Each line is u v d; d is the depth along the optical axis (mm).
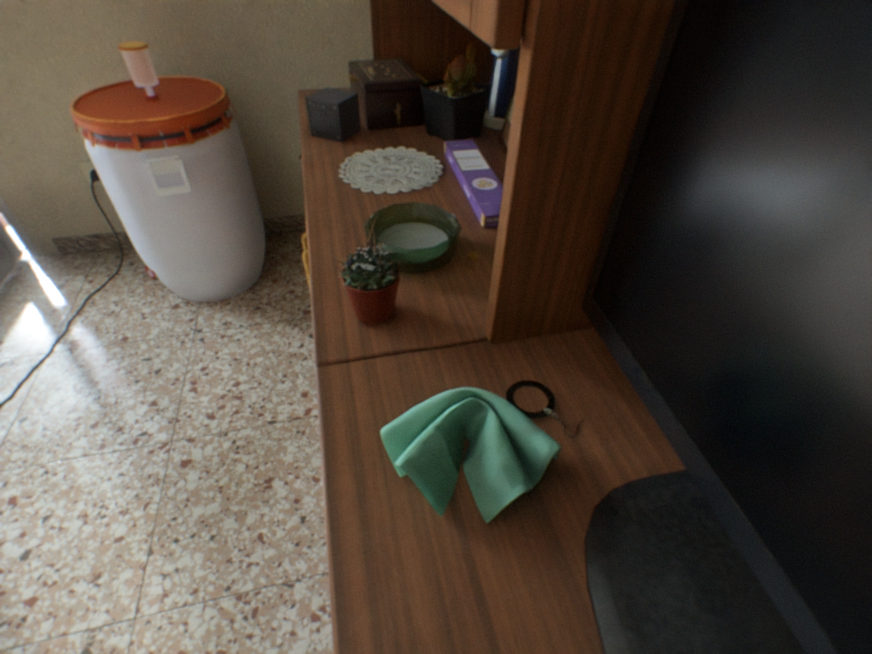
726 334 254
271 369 1364
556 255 387
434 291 500
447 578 292
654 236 304
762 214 223
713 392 268
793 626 232
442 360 427
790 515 228
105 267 1705
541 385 405
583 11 269
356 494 331
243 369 1362
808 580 222
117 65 1418
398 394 397
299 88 1573
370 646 265
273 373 1353
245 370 1359
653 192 299
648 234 309
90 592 928
